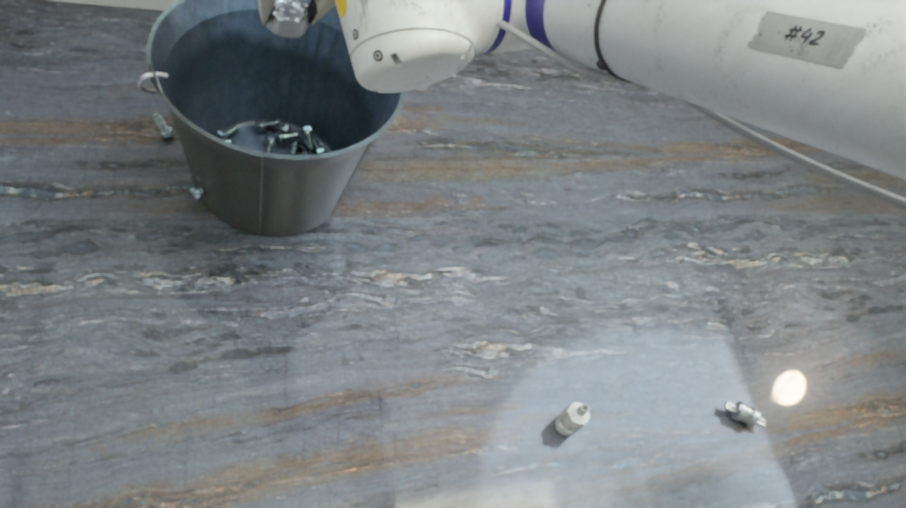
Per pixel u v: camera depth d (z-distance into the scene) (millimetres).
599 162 1317
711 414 1078
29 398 823
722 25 413
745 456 1053
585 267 1168
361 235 1078
